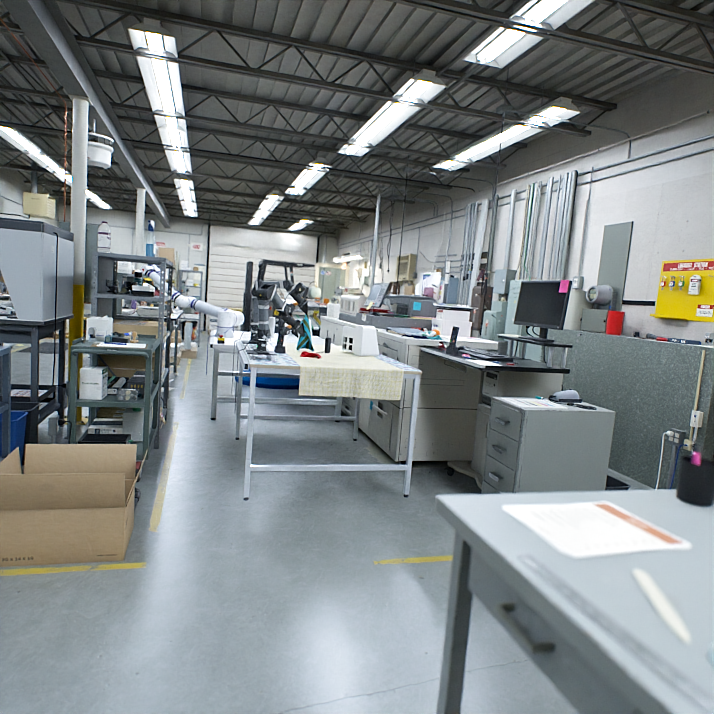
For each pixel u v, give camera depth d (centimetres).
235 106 617.0
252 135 728.7
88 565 240.1
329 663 188.6
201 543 268.7
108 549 243.8
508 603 95.5
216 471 374.4
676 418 394.9
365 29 407.9
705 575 91.5
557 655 83.9
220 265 1499.4
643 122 480.8
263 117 636.0
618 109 511.3
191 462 389.1
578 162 563.5
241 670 181.8
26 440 354.7
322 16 393.8
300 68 488.4
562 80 479.8
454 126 624.0
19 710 158.1
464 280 787.3
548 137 615.9
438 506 118.3
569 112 466.9
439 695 122.4
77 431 443.8
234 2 390.4
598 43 337.8
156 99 521.4
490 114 481.3
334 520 308.5
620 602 80.7
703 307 411.0
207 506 314.1
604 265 515.0
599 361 474.2
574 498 124.5
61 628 196.1
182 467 377.1
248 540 275.8
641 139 482.1
